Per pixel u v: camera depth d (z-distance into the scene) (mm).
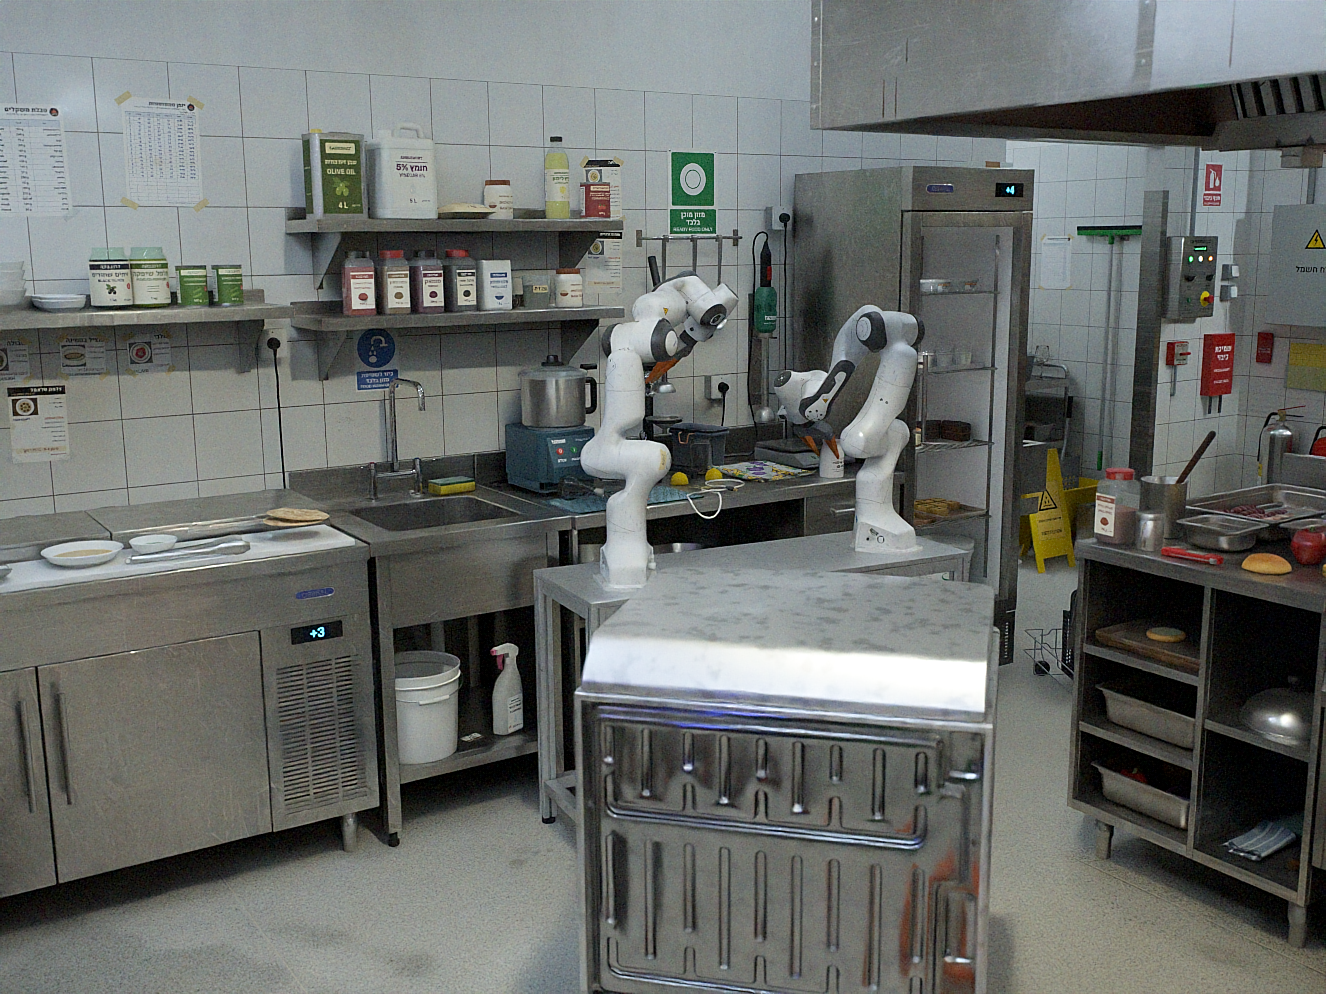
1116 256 7290
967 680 2298
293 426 4134
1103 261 7365
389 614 3697
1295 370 6491
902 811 2338
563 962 3197
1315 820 3091
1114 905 3444
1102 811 3587
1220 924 3343
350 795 3682
